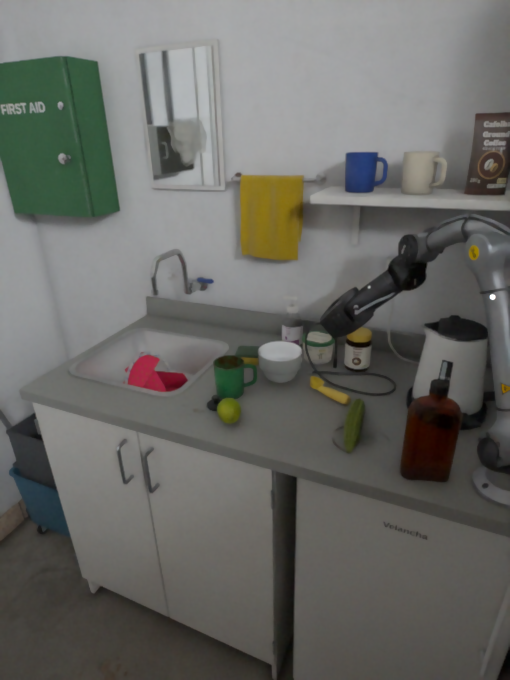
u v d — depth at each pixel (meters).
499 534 0.772
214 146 1.323
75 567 1.711
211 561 1.198
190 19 1.219
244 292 1.503
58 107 1.327
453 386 0.967
